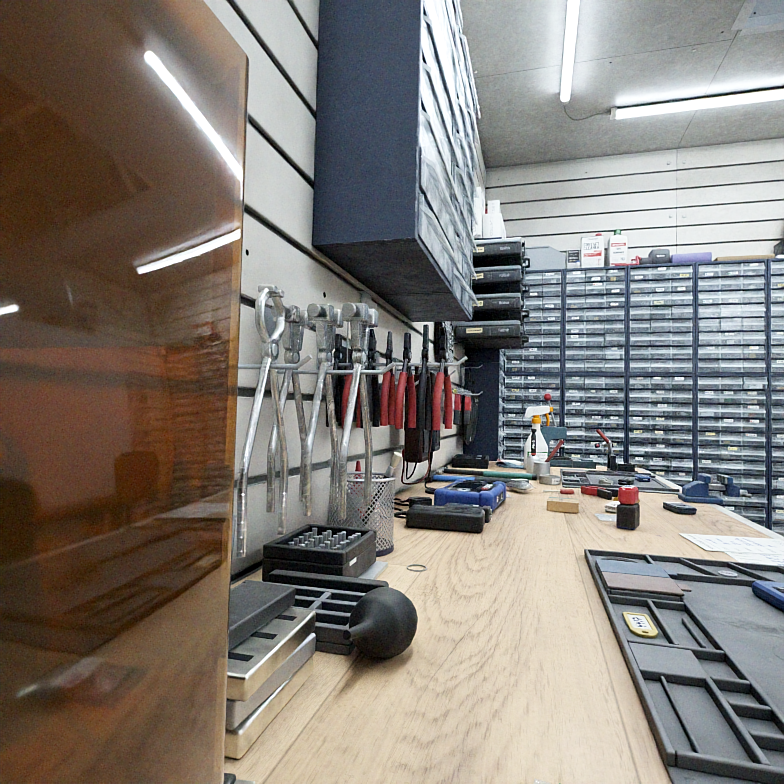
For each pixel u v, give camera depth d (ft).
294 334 2.027
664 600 1.652
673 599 1.652
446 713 1.057
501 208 9.764
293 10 2.189
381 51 2.333
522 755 0.932
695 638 1.409
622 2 5.855
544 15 6.073
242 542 1.450
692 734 0.967
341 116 2.372
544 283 9.020
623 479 4.700
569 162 9.466
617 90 7.426
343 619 1.386
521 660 1.295
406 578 1.916
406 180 2.274
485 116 8.153
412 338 4.341
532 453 5.344
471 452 7.412
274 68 2.036
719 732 0.999
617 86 7.337
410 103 2.285
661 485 4.753
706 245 8.798
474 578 1.936
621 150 9.082
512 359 9.109
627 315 8.635
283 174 2.119
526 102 7.763
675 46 6.524
